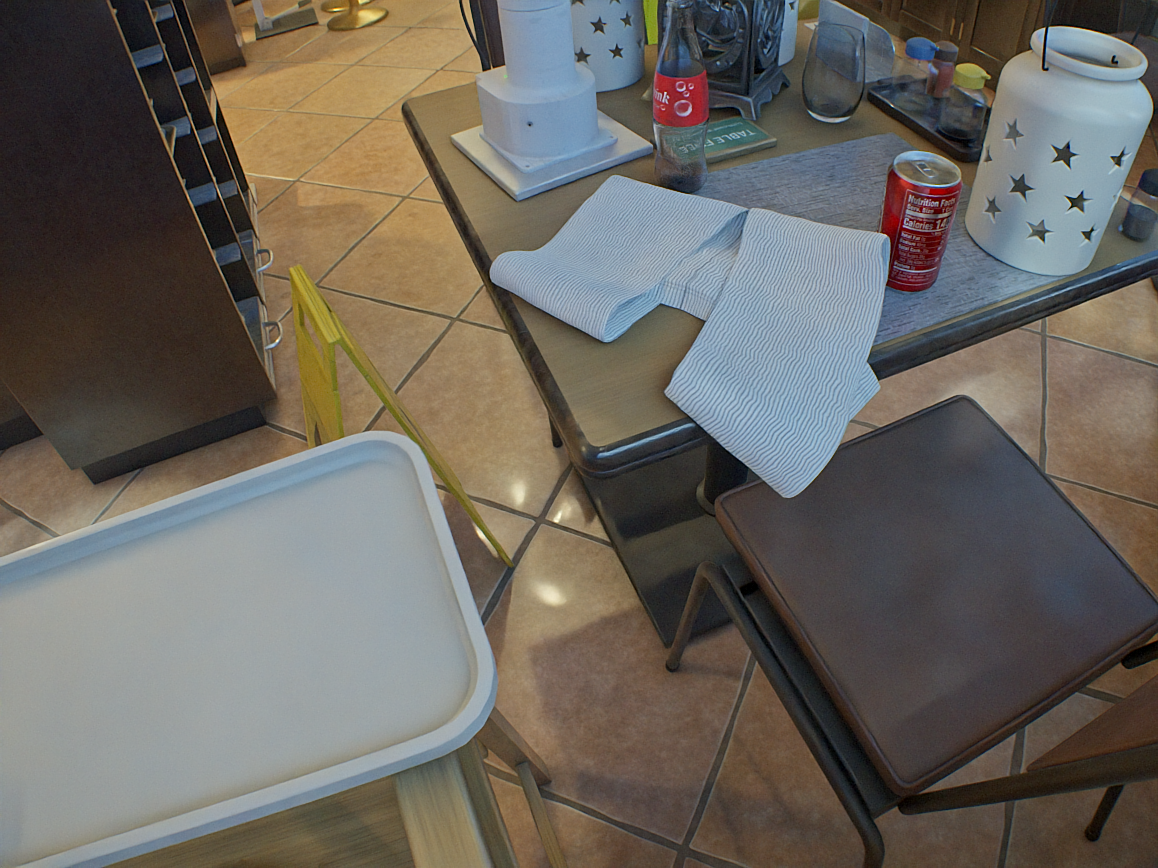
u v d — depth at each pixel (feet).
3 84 3.239
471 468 5.030
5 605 1.752
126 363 4.598
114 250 4.077
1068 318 5.628
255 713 1.543
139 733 1.514
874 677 2.312
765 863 3.291
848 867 3.235
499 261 2.358
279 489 1.960
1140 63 1.866
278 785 1.385
